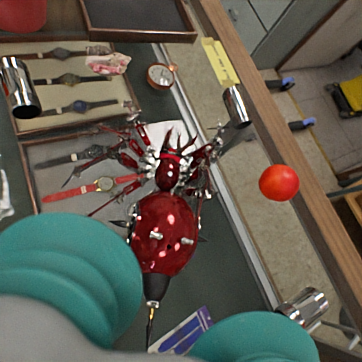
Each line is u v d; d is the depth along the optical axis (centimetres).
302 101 200.6
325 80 225.3
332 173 181.4
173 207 20.0
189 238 19.6
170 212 19.5
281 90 193.8
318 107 205.7
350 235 164.9
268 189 31.7
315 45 184.7
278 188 30.8
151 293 18.3
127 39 35.1
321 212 37.6
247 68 43.9
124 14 36.9
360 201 136.6
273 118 41.5
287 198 31.6
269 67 197.3
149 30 35.5
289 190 30.6
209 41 42.5
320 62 221.0
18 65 25.3
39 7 28.2
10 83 24.2
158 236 17.8
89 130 27.9
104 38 33.6
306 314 26.6
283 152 39.4
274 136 40.0
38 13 28.8
